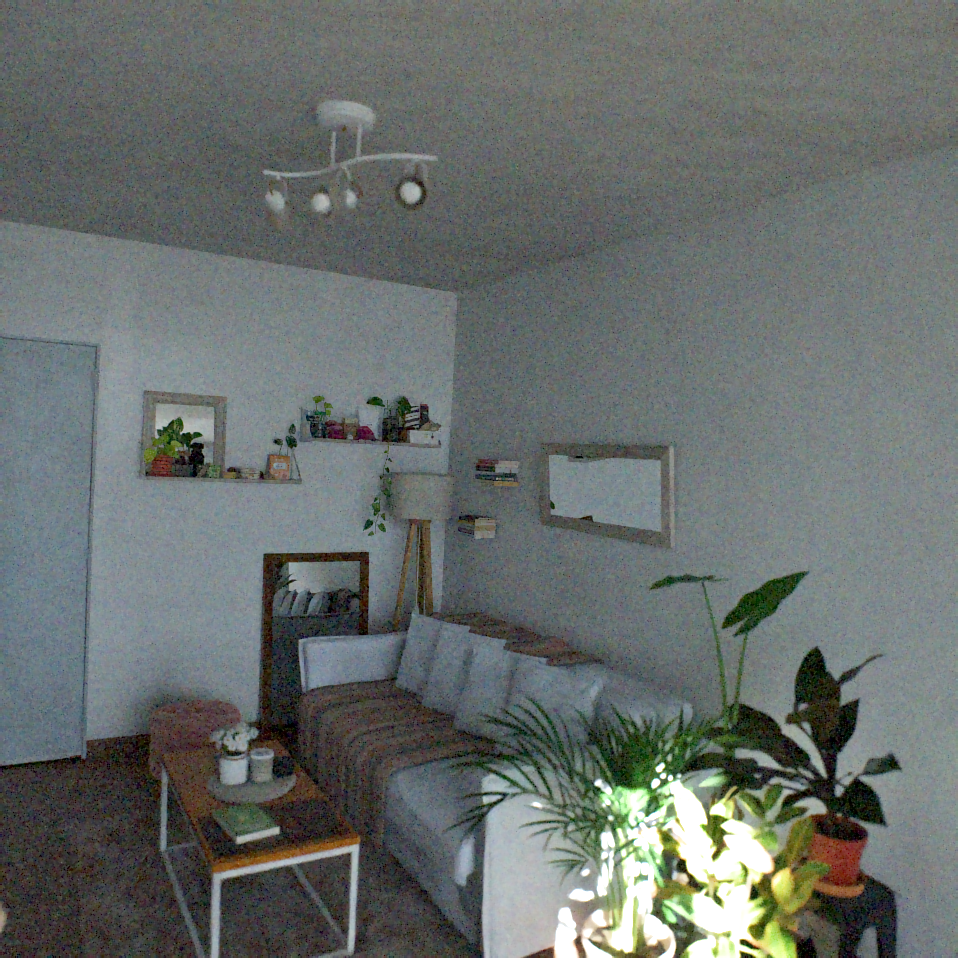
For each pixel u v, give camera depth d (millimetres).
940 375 2240
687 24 1698
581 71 1940
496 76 1991
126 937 2453
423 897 2777
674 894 2070
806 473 2621
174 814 3292
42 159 2752
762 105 2063
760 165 2480
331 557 4435
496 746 3108
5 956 2350
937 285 2254
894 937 2191
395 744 3148
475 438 4531
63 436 3759
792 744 2264
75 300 3756
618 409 3461
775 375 2743
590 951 2257
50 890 2720
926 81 1871
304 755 3687
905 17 1610
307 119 2317
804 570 2615
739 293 2893
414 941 2528
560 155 2498
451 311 4764
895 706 2322
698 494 3038
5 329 3616
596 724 2893
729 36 1735
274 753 3072
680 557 3109
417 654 3782
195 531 4088
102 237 3800
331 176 2807
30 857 2925
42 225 3650
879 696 2367
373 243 3711
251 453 4213
